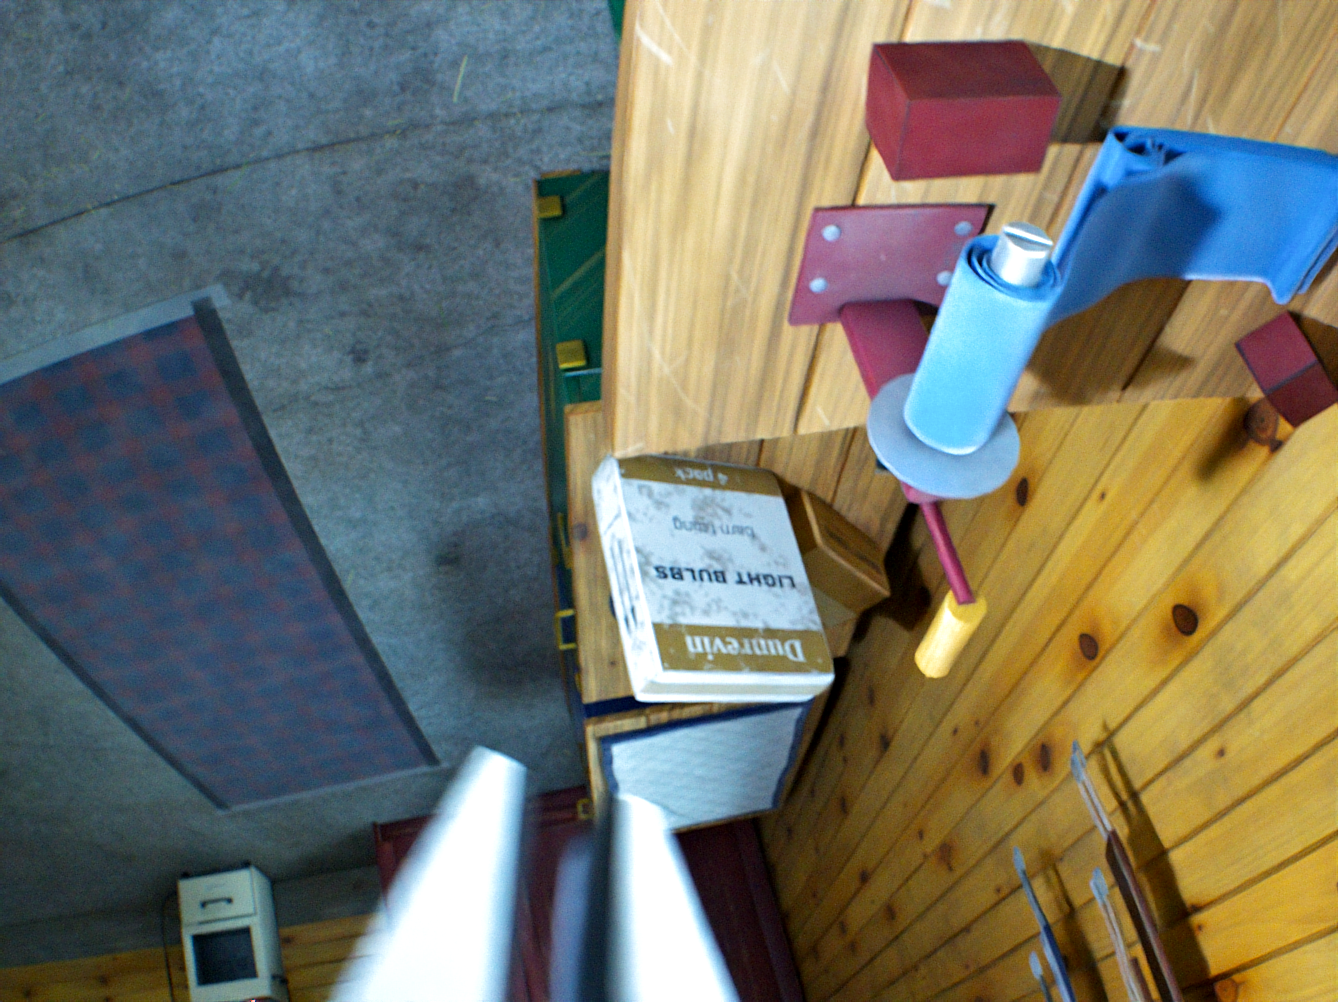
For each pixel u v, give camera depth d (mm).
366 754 2963
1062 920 1640
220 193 1184
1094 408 1277
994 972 1922
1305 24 464
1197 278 638
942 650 583
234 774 2789
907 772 2198
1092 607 1376
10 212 992
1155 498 1199
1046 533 1457
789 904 3591
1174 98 505
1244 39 470
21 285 1112
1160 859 1318
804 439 1407
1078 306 588
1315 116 535
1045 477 1429
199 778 2733
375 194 1321
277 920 3639
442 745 3080
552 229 1345
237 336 1441
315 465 1801
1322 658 970
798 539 1492
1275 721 1056
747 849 3712
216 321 1389
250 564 1977
